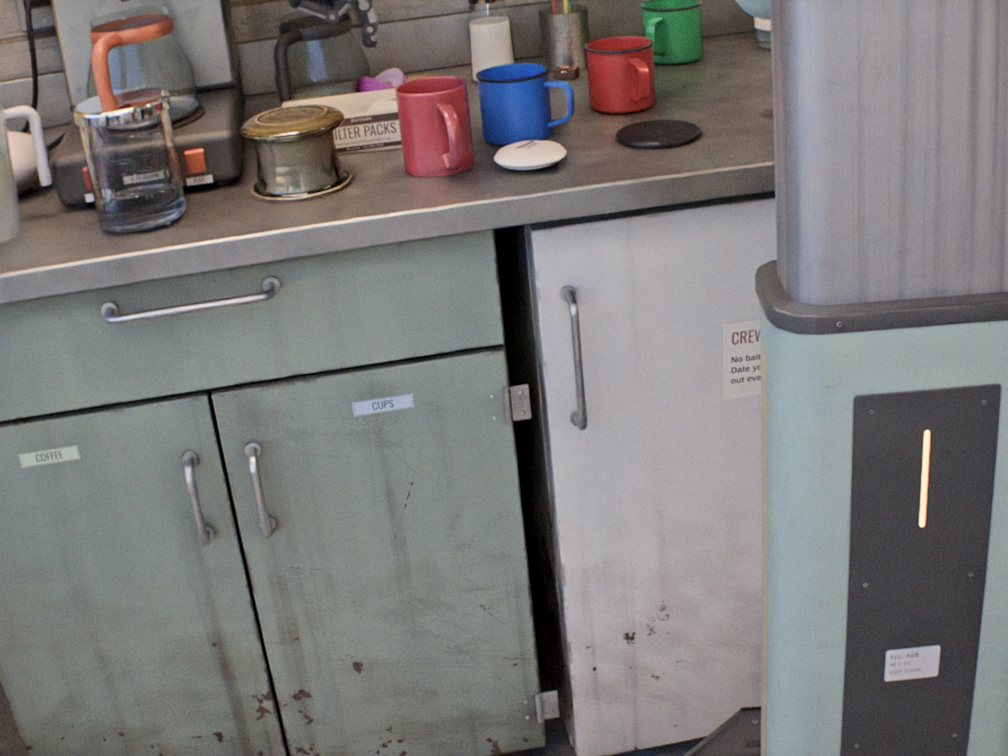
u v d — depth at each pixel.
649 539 1.756
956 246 0.993
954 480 1.058
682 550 1.772
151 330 1.527
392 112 1.675
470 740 1.836
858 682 1.143
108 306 1.502
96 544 1.625
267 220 1.494
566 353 1.630
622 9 2.065
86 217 1.575
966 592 1.103
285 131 1.509
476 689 1.801
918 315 0.998
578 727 1.866
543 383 1.656
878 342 1.010
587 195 1.500
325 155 1.549
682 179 1.509
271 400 1.585
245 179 1.642
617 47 1.782
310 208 1.516
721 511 1.757
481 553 1.715
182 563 1.654
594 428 1.677
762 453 1.136
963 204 0.979
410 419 1.624
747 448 1.724
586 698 1.847
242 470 1.616
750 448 1.725
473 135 1.716
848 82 0.942
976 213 0.982
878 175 0.971
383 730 1.806
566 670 1.866
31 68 1.975
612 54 1.706
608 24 2.072
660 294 1.618
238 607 1.692
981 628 1.122
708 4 2.082
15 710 1.705
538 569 2.016
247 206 1.546
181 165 1.594
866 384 1.025
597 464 1.698
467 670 1.786
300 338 1.560
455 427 1.637
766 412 1.092
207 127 1.608
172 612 1.680
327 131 1.525
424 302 1.566
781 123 0.988
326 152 1.550
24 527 1.601
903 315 0.998
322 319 1.555
